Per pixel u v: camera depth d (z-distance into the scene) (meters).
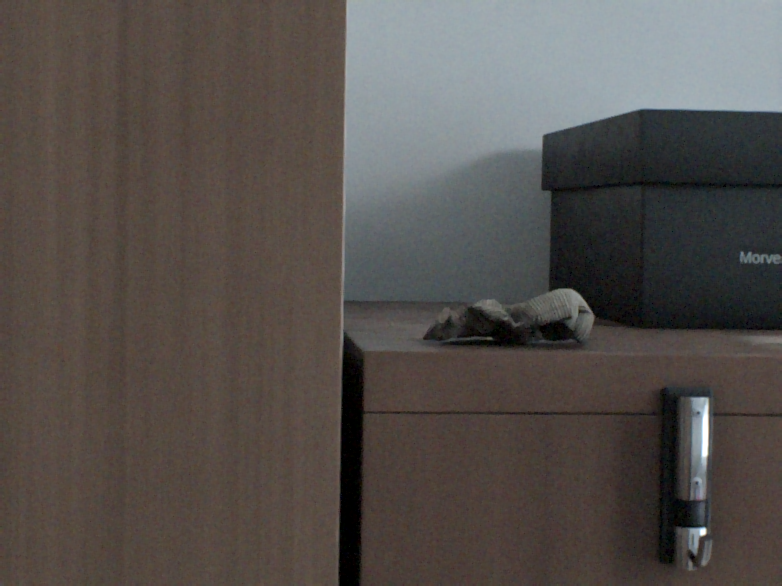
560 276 1.483
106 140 0.929
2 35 0.922
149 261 0.934
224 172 0.935
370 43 1.559
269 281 0.940
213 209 0.935
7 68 0.923
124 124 0.930
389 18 1.560
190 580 0.943
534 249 1.580
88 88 0.927
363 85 1.561
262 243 0.938
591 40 1.576
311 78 0.937
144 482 0.938
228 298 0.938
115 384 0.935
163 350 0.936
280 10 0.934
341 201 0.941
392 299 1.571
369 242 1.567
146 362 0.936
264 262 0.939
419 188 1.569
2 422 0.931
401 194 1.567
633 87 1.581
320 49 0.937
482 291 1.577
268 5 0.933
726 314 1.195
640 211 1.190
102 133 0.929
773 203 1.194
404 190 1.568
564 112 1.577
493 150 1.573
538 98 1.574
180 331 0.937
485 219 1.575
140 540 0.939
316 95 0.938
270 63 0.935
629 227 1.223
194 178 0.934
